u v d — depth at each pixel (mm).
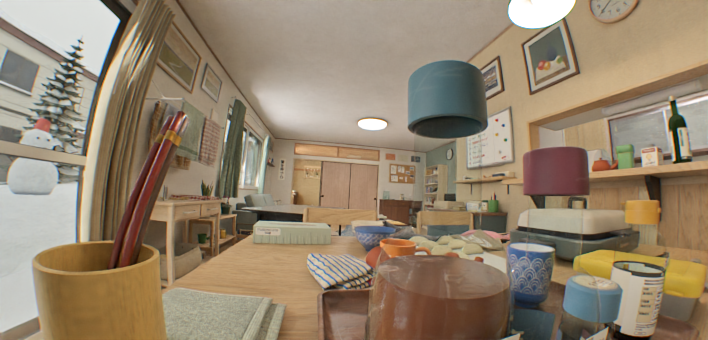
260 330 179
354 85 2935
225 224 2940
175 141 143
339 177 6420
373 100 3401
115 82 817
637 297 124
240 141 3011
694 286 112
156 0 941
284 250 535
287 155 6104
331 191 6344
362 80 2786
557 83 1147
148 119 1283
